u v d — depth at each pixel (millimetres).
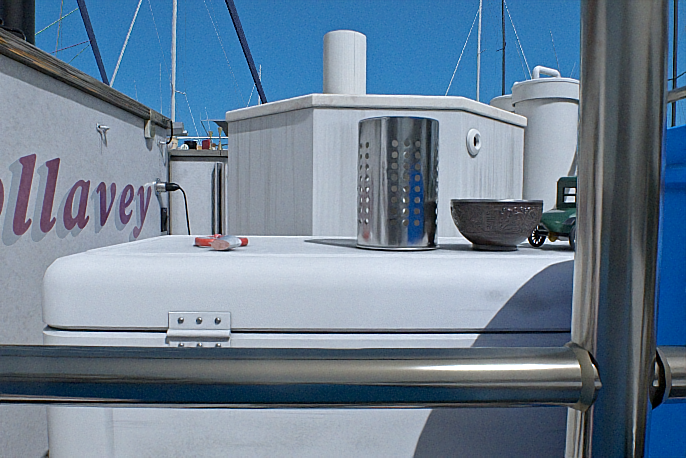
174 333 568
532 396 151
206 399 148
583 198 156
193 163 2564
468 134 1068
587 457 155
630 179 145
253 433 593
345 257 616
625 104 144
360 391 149
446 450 602
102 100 1144
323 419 594
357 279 583
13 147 814
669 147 383
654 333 150
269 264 588
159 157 1548
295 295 579
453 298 585
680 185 363
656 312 150
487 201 673
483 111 1105
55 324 574
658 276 149
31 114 863
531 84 1342
